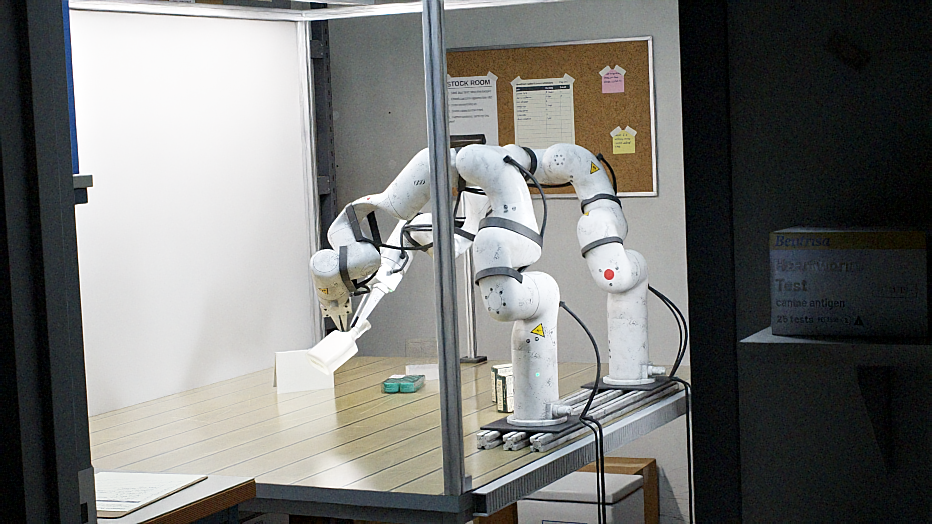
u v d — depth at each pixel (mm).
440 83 3000
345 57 6007
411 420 3855
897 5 1718
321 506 3209
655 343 5617
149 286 4301
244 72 4678
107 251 4153
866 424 1772
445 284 3032
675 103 5508
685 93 1808
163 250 4353
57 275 2283
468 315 4722
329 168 5299
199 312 4491
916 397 1748
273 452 3549
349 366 4751
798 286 1632
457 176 3674
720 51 1788
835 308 1617
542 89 5688
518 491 3217
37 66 2247
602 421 3699
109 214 4160
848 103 1748
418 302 5978
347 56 6004
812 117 1765
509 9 5724
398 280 4048
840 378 1779
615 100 5583
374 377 4526
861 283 1603
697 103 1804
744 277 1813
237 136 4648
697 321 1827
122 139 4205
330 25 6021
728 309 1811
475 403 4046
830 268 1616
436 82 3001
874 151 1742
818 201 1771
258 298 4739
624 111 5573
